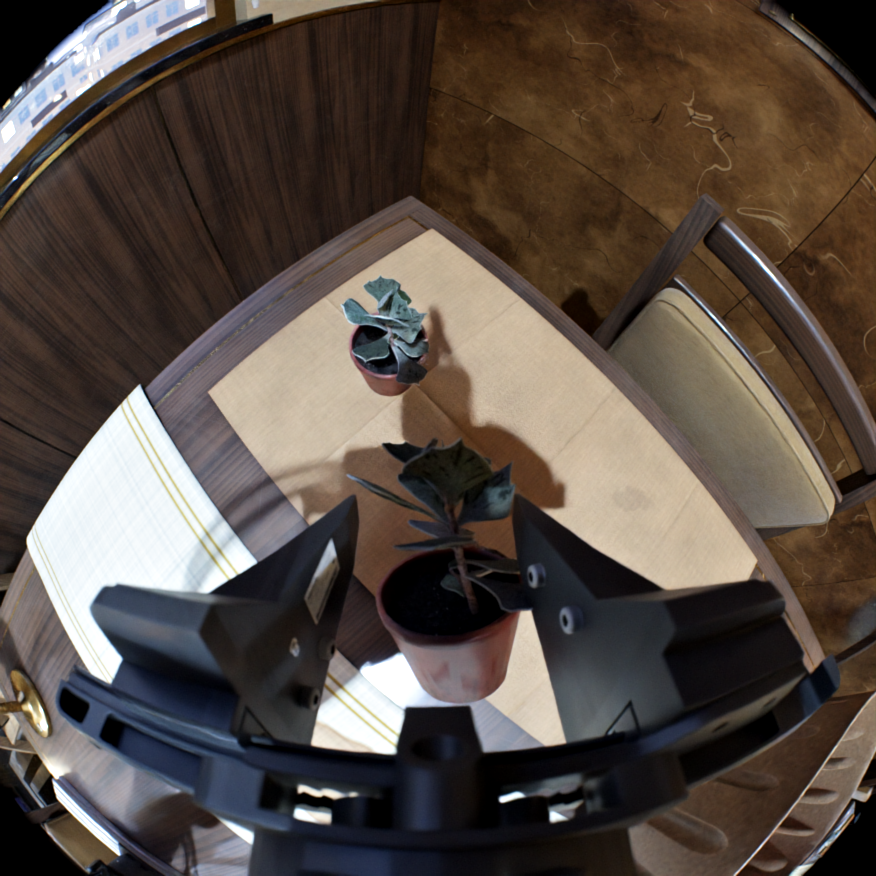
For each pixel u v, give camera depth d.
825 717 0.099
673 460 0.326
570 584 0.082
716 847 0.074
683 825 0.115
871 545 0.532
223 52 0.310
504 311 0.348
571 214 0.790
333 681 0.256
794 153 0.279
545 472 0.311
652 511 0.311
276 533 0.283
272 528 0.284
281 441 0.298
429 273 0.352
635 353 0.446
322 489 0.291
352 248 0.359
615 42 0.348
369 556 0.282
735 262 0.293
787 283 0.262
